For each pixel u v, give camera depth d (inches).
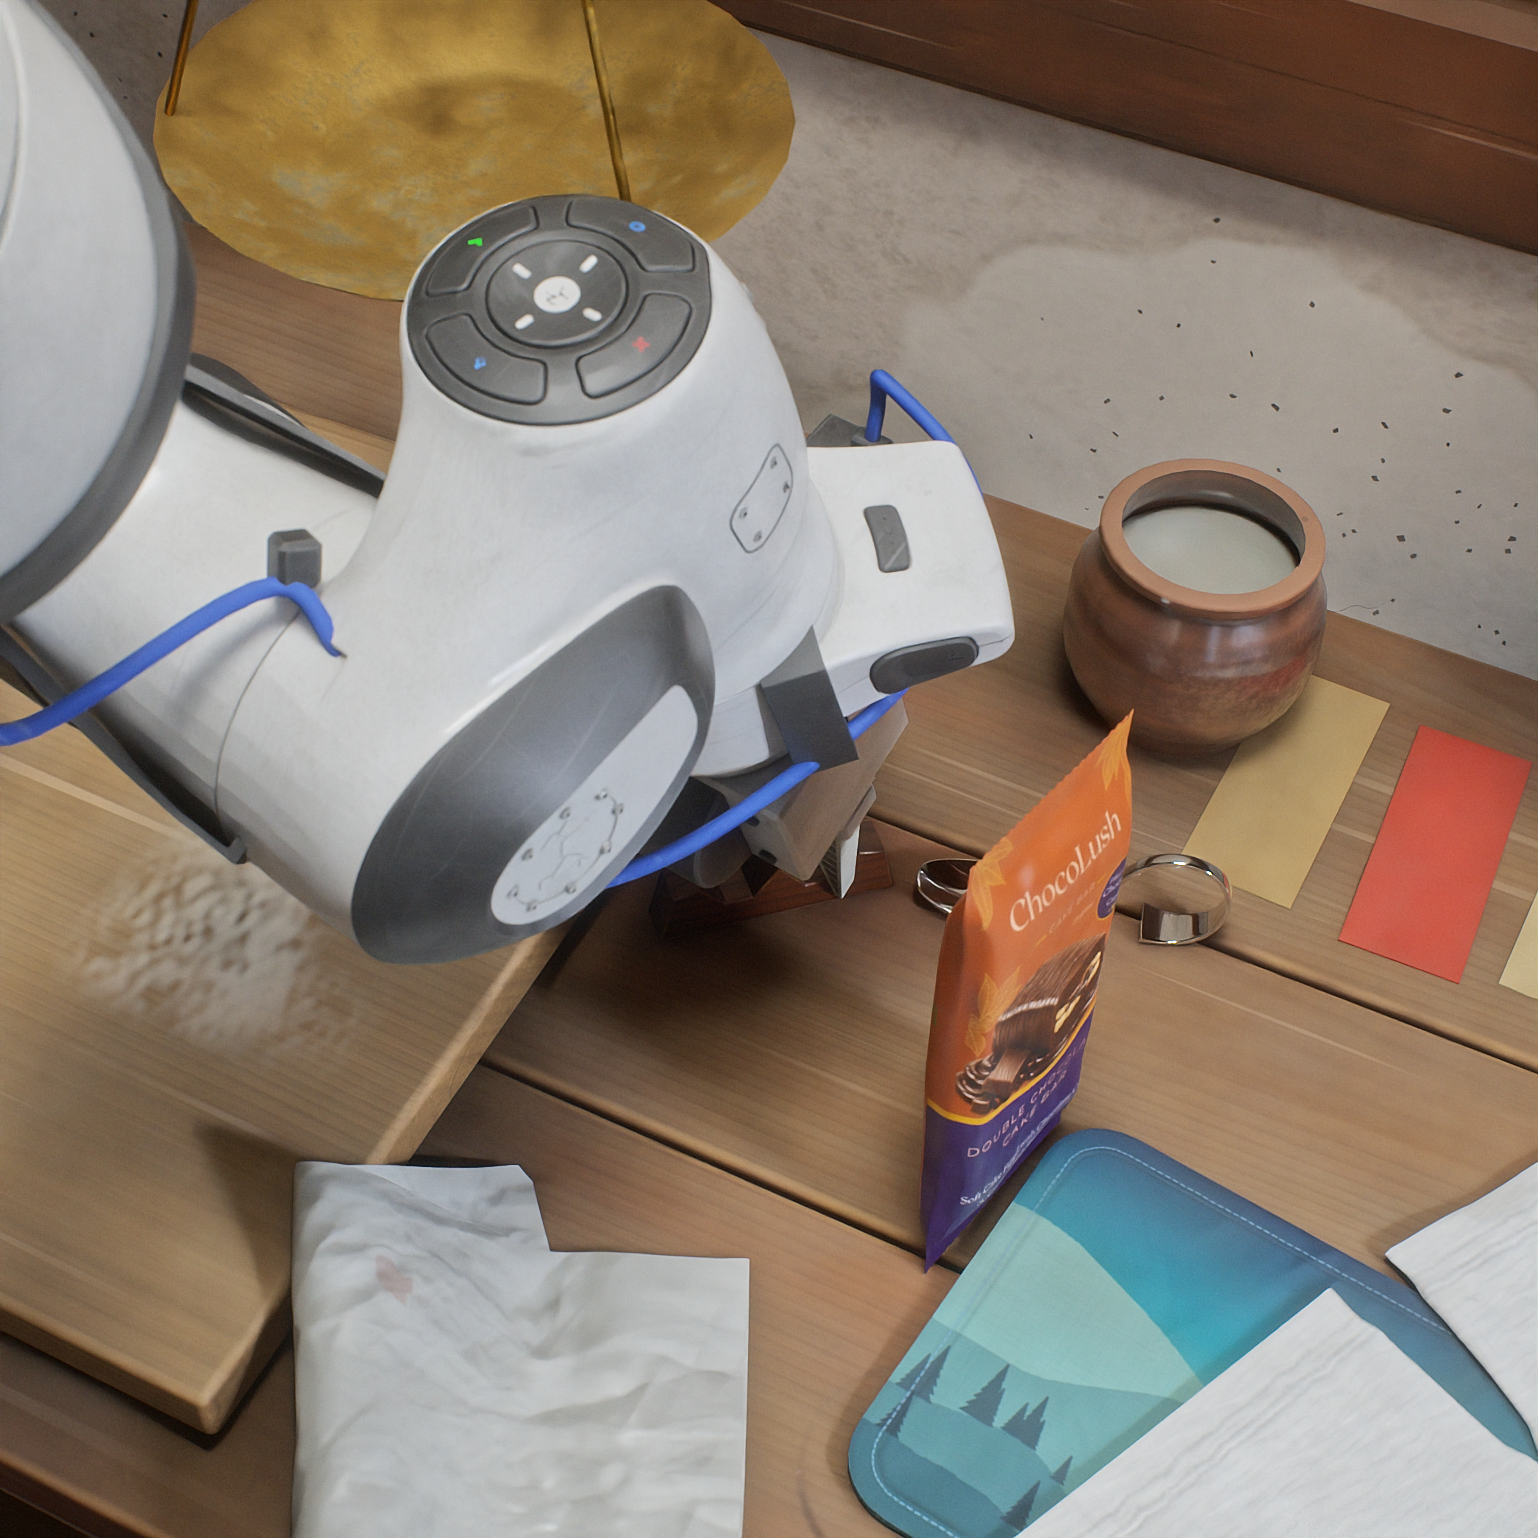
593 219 20.71
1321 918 33.60
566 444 19.76
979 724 35.92
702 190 25.57
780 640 23.99
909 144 37.75
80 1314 27.15
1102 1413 28.13
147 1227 27.95
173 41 43.53
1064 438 40.45
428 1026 30.05
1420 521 38.29
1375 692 36.69
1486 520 37.69
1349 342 36.58
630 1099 31.11
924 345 40.44
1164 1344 28.77
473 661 20.34
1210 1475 27.49
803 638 24.28
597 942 32.84
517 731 20.48
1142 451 39.88
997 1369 28.47
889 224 39.01
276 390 40.66
